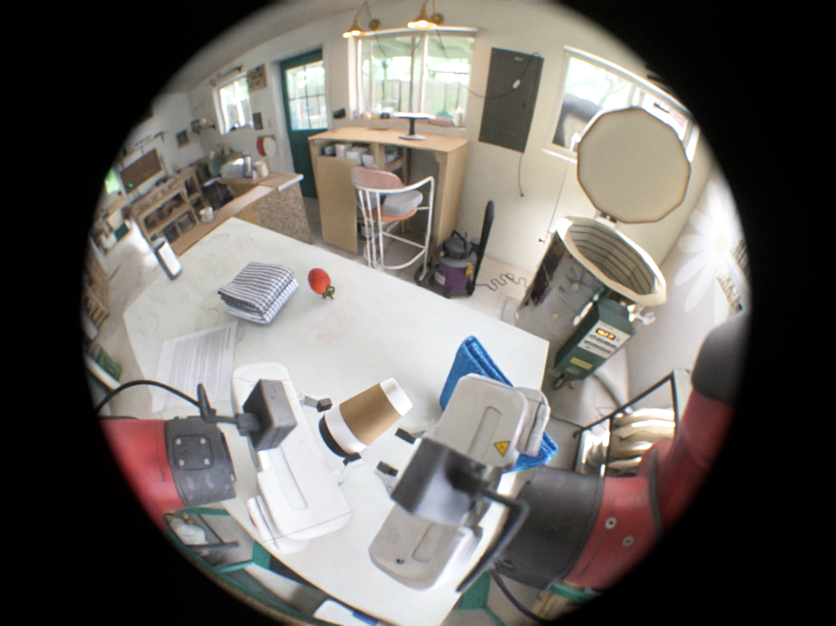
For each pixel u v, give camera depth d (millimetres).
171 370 424
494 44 1091
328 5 974
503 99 1399
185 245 1250
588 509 94
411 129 1624
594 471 1085
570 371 1159
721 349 51
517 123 1492
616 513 81
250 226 831
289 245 745
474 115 1596
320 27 1280
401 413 274
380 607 202
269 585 650
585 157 1011
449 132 1790
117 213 3269
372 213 1553
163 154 2530
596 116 808
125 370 1294
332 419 258
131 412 1079
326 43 1417
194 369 439
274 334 524
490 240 2370
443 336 548
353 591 219
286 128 2490
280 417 150
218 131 2776
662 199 877
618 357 1750
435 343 535
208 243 764
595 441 1149
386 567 129
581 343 1004
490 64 1229
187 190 3226
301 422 231
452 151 1497
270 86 1932
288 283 589
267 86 1950
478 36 1082
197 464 121
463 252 1752
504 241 2301
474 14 937
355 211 2102
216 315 546
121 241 2907
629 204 1050
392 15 1103
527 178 1777
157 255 532
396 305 599
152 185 2620
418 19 913
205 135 2956
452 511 109
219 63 1601
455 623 605
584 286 958
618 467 810
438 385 473
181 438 124
